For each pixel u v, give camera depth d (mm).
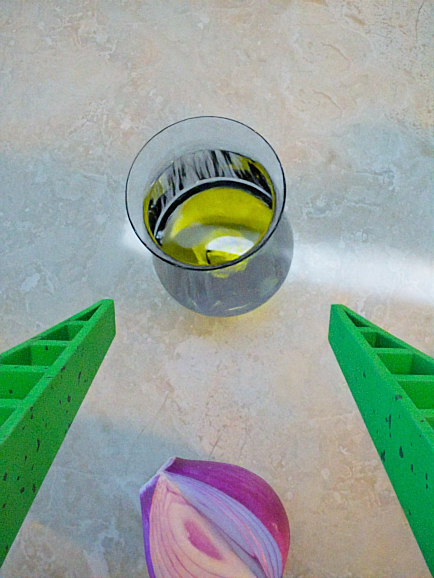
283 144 291
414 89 289
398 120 287
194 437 268
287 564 253
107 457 270
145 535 214
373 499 255
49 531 267
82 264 290
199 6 311
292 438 263
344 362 132
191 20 310
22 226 297
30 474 86
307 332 272
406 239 275
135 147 299
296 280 277
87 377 122
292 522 257
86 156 301
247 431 266
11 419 82
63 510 268
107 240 291
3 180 303
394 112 288
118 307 284
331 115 291
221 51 304
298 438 263
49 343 115
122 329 281
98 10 317
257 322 275
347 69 295
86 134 303
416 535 81
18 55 317
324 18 302
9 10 323
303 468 260
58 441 101
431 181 279
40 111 309
